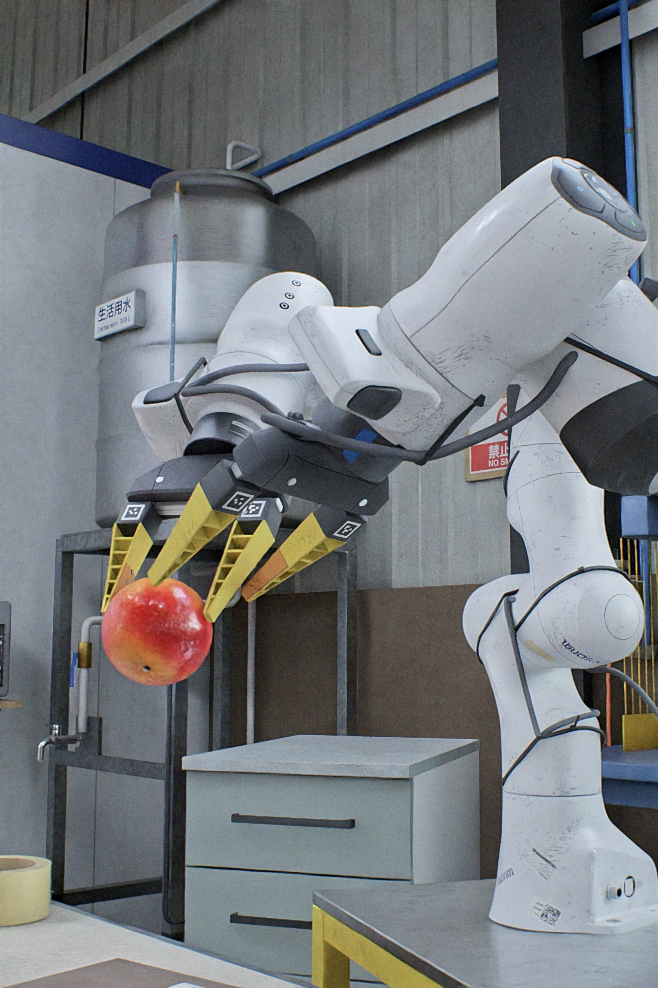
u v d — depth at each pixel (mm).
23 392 3548
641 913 1272
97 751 3106
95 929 1072
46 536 3553
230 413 894
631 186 2814
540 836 1255
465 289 641
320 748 2198
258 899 1940
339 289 3804
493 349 651
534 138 2847
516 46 2915
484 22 3454
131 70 4959
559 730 1264
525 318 638
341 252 3814
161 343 3129
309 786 1938
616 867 1268
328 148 3780
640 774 1970
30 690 3466
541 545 1291
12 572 3465
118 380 3202
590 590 1229
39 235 3638
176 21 4551
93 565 3655
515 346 649
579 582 1241
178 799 2848
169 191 3320
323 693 3489
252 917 1913
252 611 3696
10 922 1079
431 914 1311
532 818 1262
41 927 1077
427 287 664
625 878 1278
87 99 5236
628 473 688
